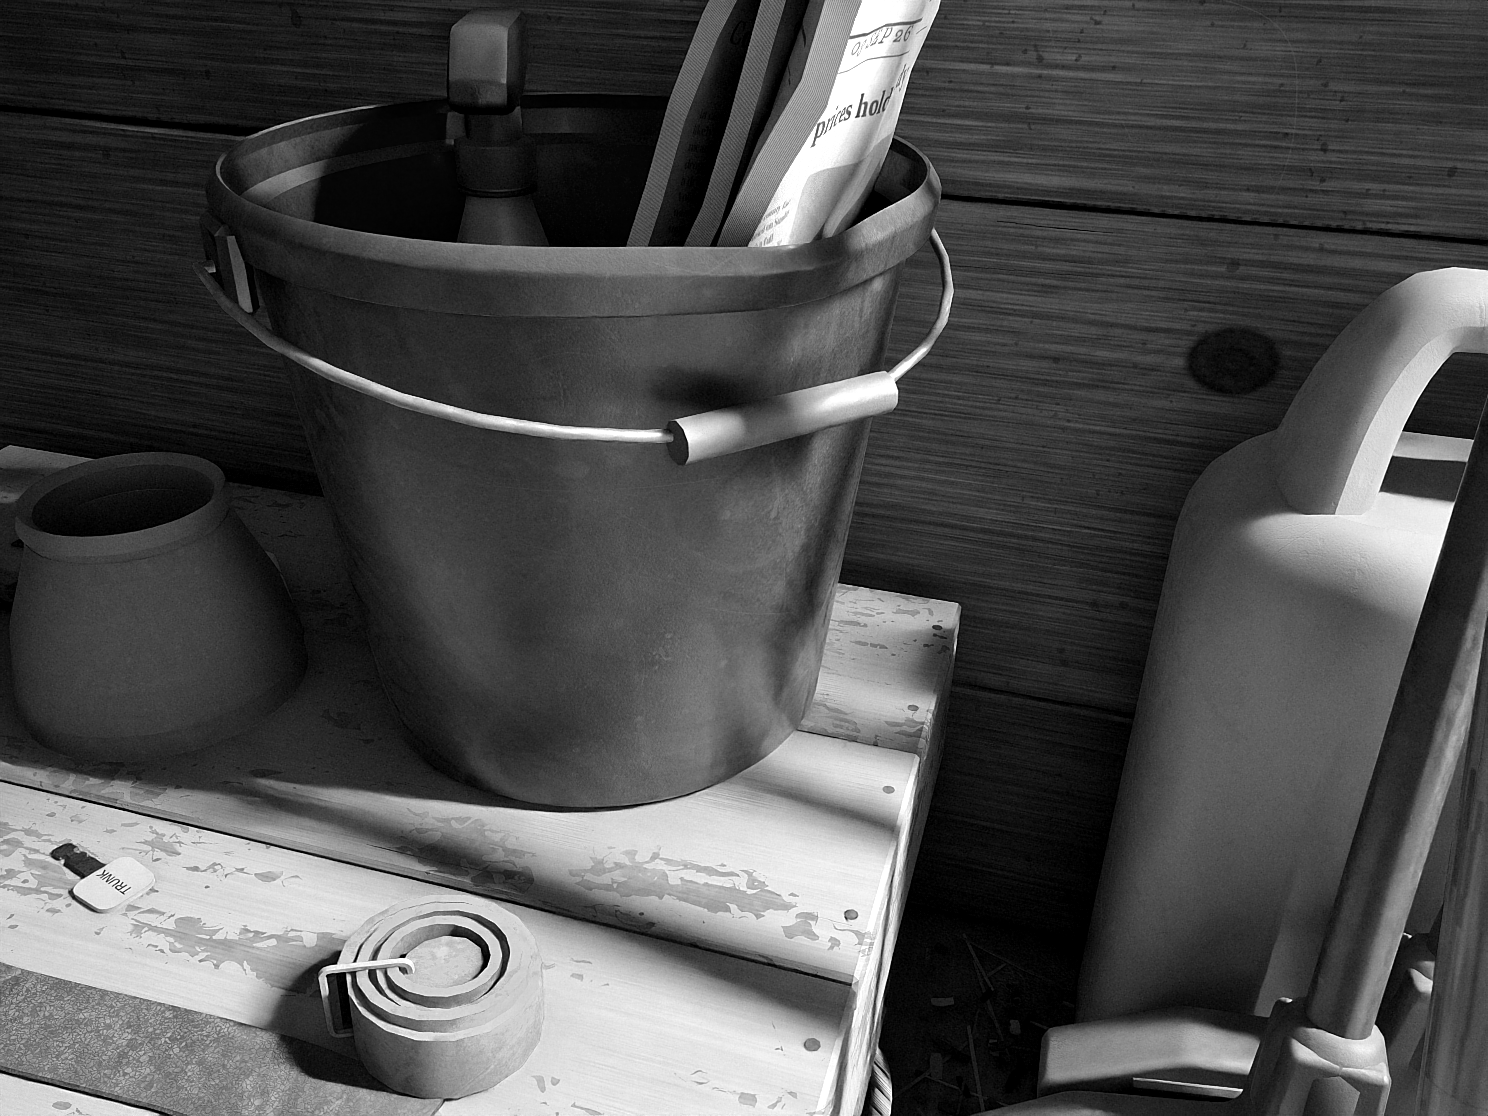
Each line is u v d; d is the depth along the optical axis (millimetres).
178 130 707
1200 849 534
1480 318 462
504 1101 400
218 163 452
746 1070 411
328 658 612
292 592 665
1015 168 587
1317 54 532
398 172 568
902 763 551
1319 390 499
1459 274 472
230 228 413
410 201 576
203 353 774
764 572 471
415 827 509
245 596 555
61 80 712
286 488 806
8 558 689
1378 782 423
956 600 706
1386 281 565
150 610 525
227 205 414
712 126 427
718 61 407
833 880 488
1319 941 540
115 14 683
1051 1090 521
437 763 531
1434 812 416
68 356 806
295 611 604
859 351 454
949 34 568
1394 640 468
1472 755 336
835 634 641
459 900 438
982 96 577
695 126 418
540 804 522
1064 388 630
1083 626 691
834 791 534
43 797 520
